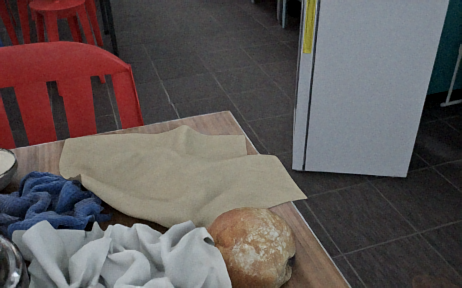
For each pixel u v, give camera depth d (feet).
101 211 1.889
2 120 2.827
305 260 1.655
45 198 1.807
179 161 2.026
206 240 1.542
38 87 2.827
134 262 1.413
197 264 1.536
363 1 4.854
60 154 2.237
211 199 1.920
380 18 4.924
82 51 2.823
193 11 12.066
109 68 2.895
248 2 12.677
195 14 11.856
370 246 5.056
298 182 6.004
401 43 5.038
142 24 11.261
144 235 1.563
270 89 8.247
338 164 5.998
